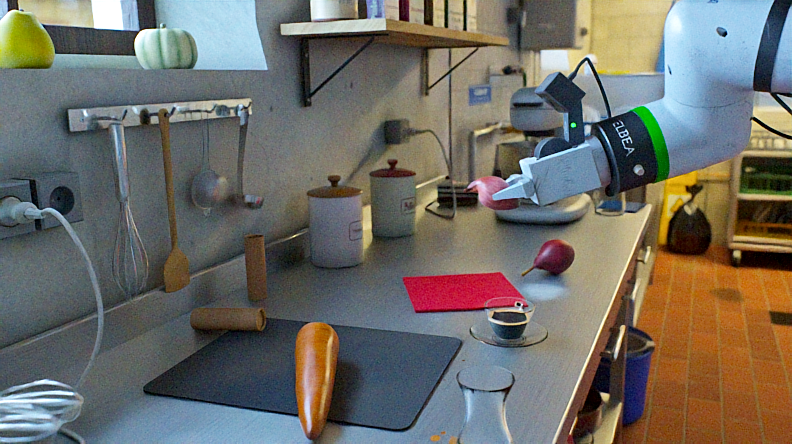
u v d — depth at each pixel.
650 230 4.025
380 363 0.942
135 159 1.070
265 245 1.386
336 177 1.430
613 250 1.531
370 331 1.061
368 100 1.800
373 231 1.721
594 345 1.002
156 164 1.112
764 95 4.674
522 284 1.296
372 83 1.815
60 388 0.891
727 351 3.095
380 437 0.755
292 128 1.475
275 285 1.319
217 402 0.839
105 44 1.276
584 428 1.939
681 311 3.622
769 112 4.685
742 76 0.767
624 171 0.867
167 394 0.861
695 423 2.468
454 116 2.405
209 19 1.377
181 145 1.162
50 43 0.977
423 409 0.817
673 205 4.977
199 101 1.178
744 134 0.860
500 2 2.828
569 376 0.898
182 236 1.182
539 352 0.978
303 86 1.483
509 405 0.823
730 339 3.233
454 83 2.381
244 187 1.330
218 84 1.238
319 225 1.414
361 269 1.417
